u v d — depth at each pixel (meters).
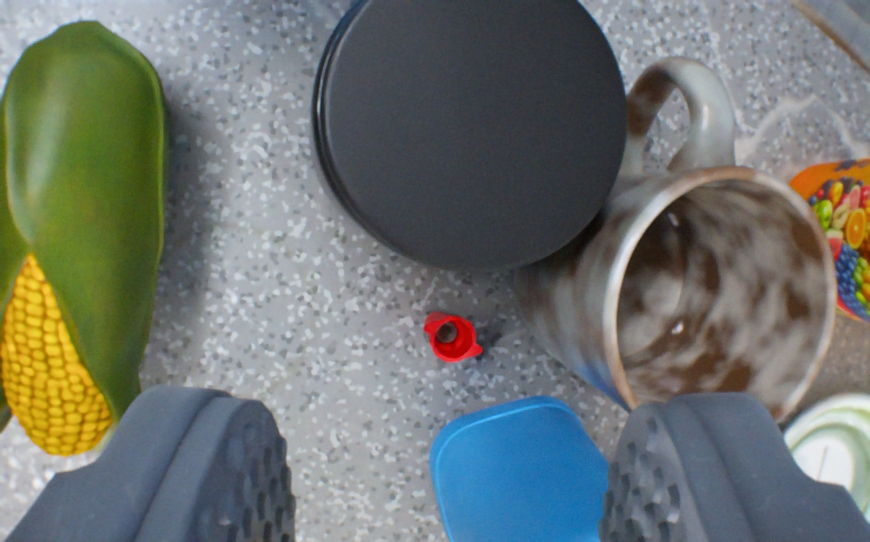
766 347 0.221
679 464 0.052
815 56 0.293
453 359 0.244
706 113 0.195
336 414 0.272
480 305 0.277
